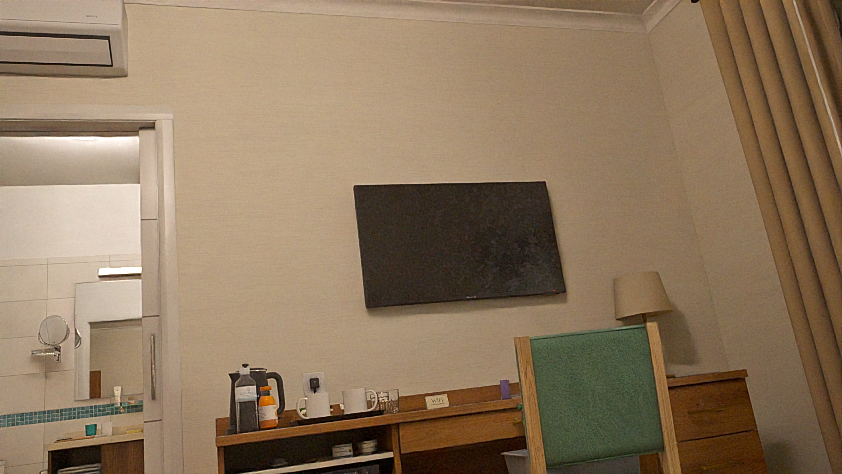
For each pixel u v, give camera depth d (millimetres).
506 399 2389
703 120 3322
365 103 3091
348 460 2144
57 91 2713
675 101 3514
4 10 2548
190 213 2720
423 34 3291
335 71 3095
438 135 3150
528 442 1797
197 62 2918
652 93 3594
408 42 3253
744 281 3110
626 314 2932
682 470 2431
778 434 2958
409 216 2919
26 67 2656
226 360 2596
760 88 2711
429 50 3274
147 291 2640
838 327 2376
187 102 2853
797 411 2856
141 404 4515
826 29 2436
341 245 2860
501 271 2967
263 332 2665
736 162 3126
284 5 3105
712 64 3247
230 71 2949
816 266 2455
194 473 2451
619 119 3480
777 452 2968
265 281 2726
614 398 1849
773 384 2973
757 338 3050
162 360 2523
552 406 1812
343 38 3158
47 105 2674
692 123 3398
